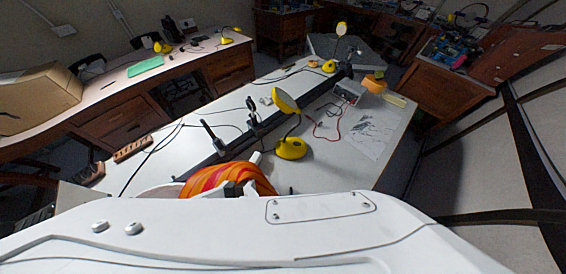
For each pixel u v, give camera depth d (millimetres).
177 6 1740
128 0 1352
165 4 1634
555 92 599
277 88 330
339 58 1290
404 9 2570
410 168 1412
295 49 2879
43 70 647
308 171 517
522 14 1388
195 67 1177
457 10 1994
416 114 1686
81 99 819
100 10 1229
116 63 1154
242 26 2582
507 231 426
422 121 1623
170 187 229
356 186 481
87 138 874
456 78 1036
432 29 2121
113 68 1091
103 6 1227
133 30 1570
